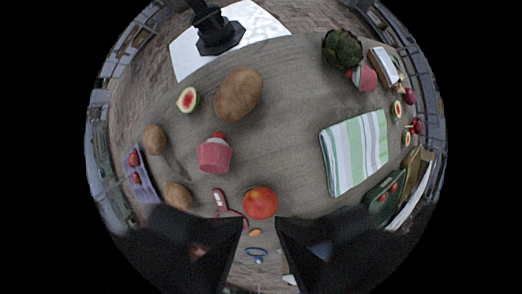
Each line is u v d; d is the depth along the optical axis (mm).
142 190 265
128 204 1661
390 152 233
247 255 322
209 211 280
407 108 197
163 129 242
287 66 211
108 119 1088
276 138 238
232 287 2583
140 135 248
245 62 211
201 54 318
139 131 246
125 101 1006
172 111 233
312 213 270
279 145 240
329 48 143
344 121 215
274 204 208
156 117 236
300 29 838
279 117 231
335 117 225
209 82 220
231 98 166
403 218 121
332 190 239
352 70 176
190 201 232
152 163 263
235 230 61
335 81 211
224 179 258
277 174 251
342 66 159
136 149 237
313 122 229
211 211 279
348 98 216
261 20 292
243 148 243
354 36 100
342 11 650
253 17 288
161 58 898
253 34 309
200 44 307
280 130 235
